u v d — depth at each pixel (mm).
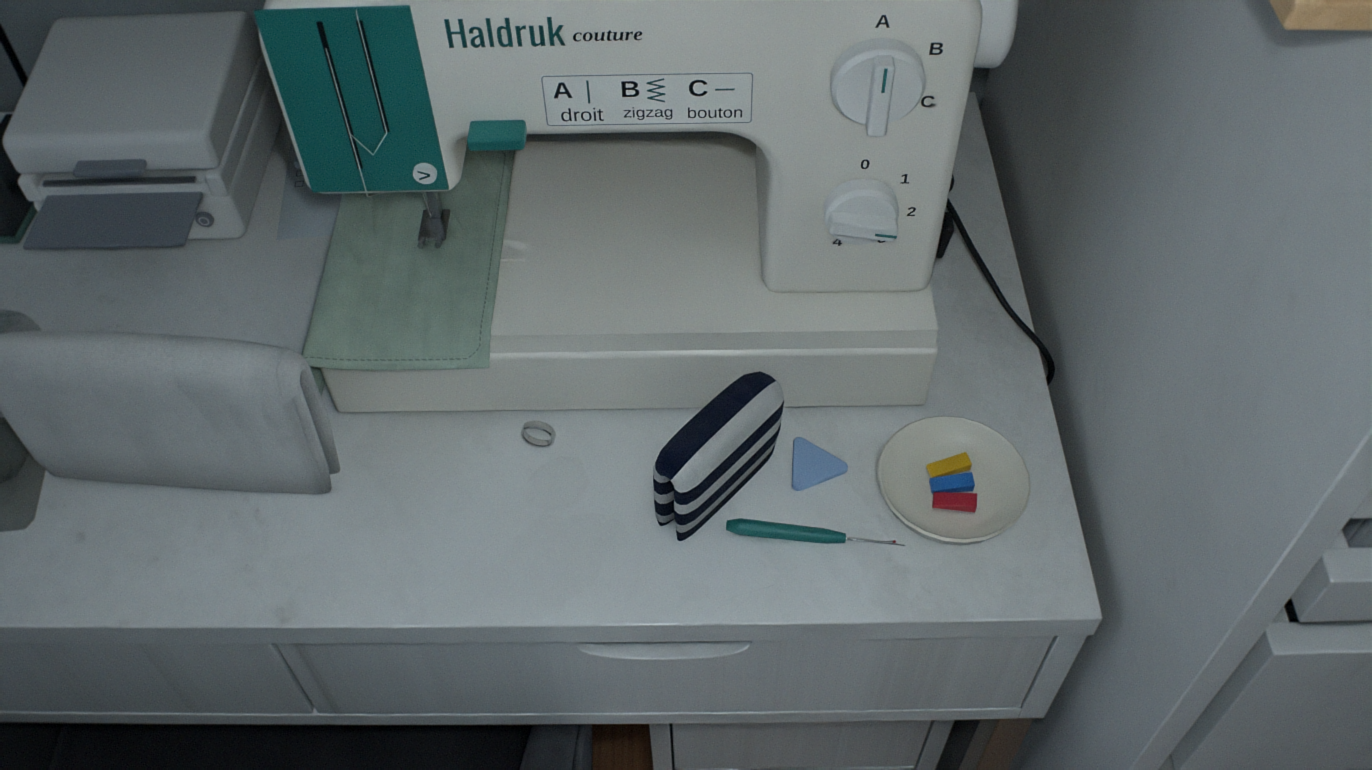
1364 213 444
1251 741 679
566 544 739
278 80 624
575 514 752
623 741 1451
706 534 742
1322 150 473
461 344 737
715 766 1022
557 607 712
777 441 784
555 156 843
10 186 940
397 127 649
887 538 737
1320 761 705
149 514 757
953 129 654
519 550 737
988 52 649
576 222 801
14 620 711
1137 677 687
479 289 763
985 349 829
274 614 712
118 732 966
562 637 716
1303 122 488
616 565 729
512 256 783
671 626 705
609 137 974
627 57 617
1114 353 722
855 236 683
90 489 769
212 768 952
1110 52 718
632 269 774
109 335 682
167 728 969
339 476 773
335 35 603
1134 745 691
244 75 899
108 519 755
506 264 781
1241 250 548
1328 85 467
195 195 858
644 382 772
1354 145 449
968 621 702
